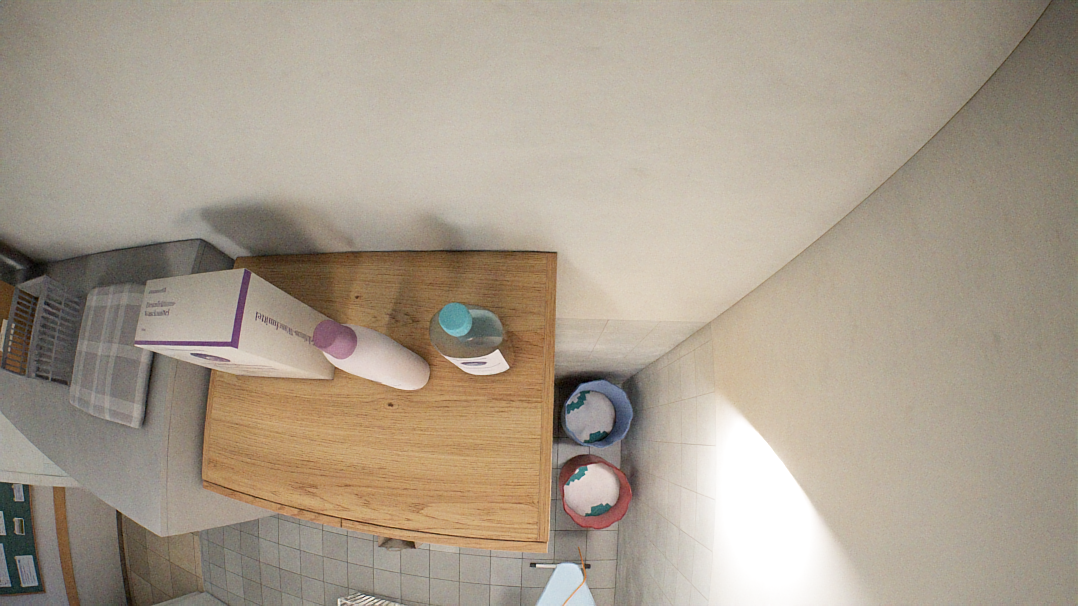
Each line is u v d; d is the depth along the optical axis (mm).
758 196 481
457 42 286
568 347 1463
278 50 264
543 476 583
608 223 587
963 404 266
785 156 394
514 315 657
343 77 311
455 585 2158
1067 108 90
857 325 473
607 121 379
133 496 461
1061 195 127
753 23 240
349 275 685
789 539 575
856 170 389
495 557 2215
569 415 2300
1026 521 141
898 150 333
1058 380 139
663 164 441
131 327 505
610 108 361
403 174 474
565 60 305
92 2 117
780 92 305
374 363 444
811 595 465
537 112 372
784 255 644
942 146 280
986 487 209
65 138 255
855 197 443
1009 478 180
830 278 542
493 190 512
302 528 2247
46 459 932
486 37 282
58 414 499
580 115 373
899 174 365
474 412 613
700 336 1157
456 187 506
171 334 385
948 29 162
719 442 961
